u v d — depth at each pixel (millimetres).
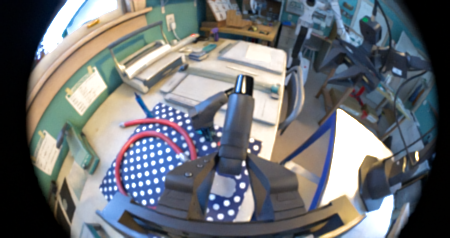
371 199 142
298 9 1652
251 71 538
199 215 66
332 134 335
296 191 59
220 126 349
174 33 674
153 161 265
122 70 361
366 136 296
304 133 1197
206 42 767
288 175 65
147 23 464
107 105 373
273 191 60
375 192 136
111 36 304
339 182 209
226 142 111
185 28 767
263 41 828
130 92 427
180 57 532
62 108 167
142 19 411
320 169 936
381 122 1368
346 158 250
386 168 134
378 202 123
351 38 794
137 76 397
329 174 228
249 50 671
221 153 111
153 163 262
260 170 78
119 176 213
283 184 61
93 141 261
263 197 85
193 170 75
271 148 313
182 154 268
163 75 457
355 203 159
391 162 139
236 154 111
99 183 184
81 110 274
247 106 111
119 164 233
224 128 114
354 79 167
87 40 189
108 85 401
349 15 1135
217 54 638
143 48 476
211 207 214
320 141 1134
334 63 215
